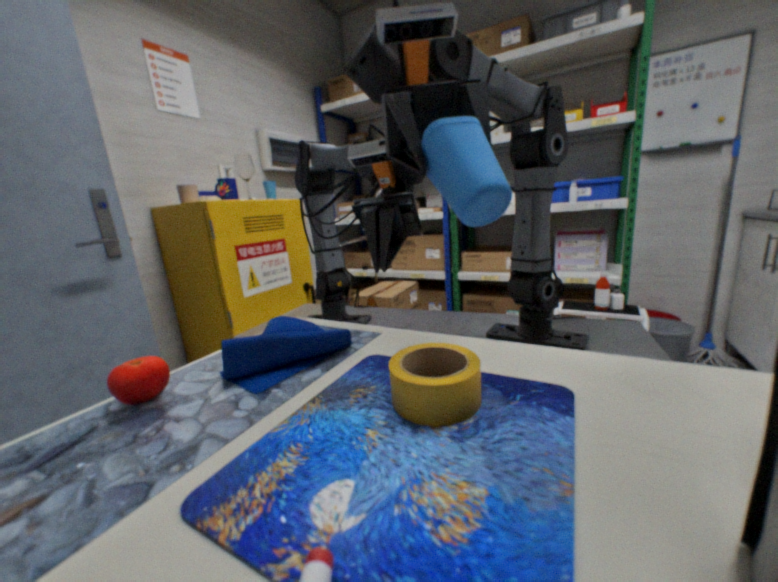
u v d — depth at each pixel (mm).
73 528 254
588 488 254
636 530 220
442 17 366
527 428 320
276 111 2174
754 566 178
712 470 262
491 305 2236
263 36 2061
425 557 210
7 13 997
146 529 250
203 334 1588
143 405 424
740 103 1734
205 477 296
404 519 237
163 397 439
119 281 1271
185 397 435
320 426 348
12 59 1010
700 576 192
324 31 2544
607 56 1921
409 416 342
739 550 203
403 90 376
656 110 1896
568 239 2005
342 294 879
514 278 662
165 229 1528
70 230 1142
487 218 304
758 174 1774
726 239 1895
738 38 1684
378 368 466
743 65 1698
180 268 1546
